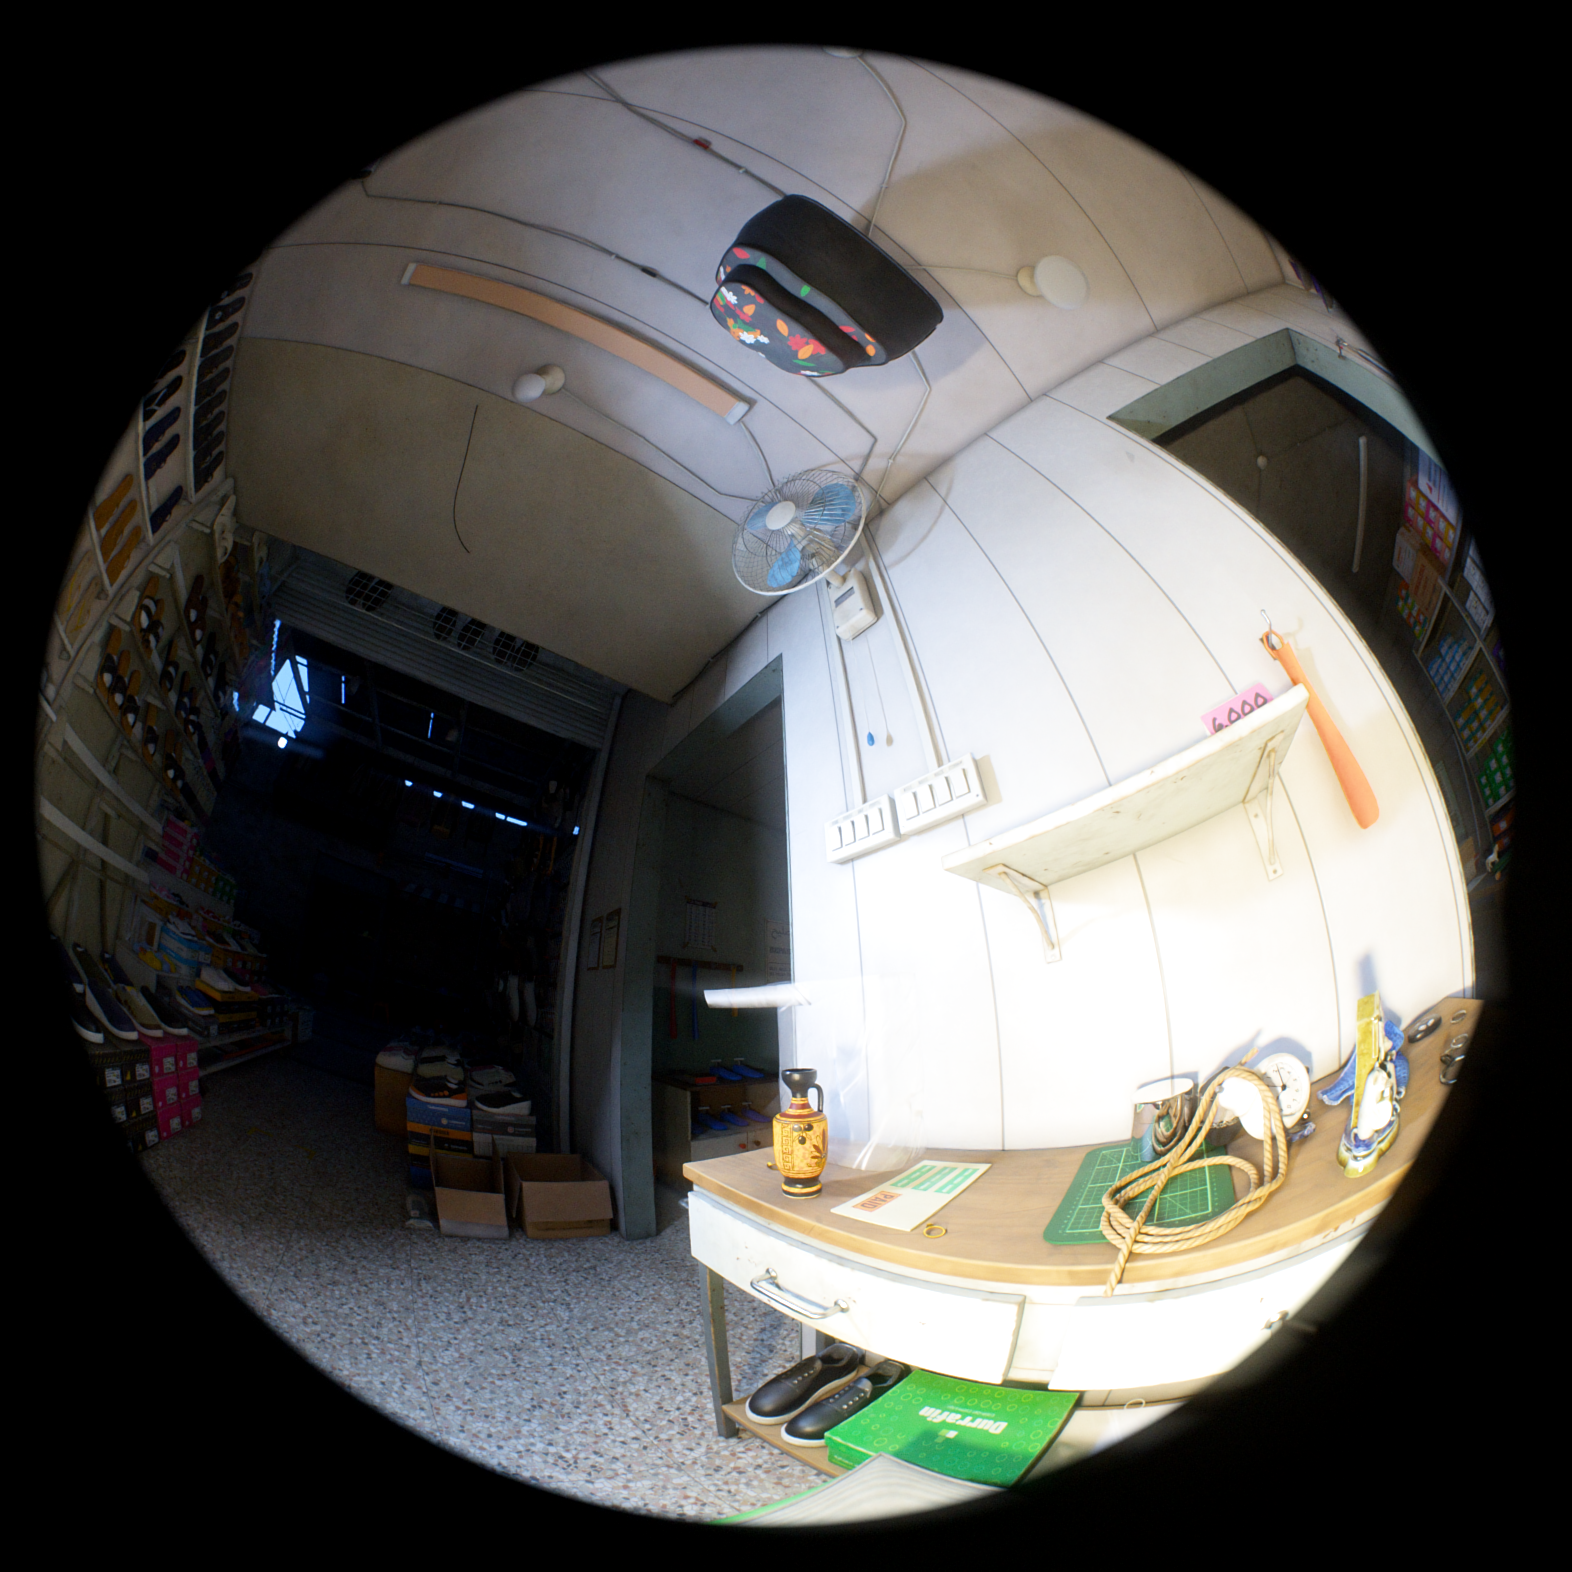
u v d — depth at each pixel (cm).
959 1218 24.9
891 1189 35.0
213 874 102.2
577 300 51.5
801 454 100.7
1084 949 45.4
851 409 87.6
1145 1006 35.7
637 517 115.8
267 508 59.2
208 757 99.2
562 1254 71.8
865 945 74.8
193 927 61.9
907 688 87.4
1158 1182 15.5
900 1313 16.6
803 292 30.8
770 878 308.5
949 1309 14.5
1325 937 17.6
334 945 423.6
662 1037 205.8
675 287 53.3
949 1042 55.3
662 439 94.1
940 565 89.8
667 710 201.9
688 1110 157.5
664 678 182.1
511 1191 88.4
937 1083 53.6
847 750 96.0
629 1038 138.2
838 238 22.7
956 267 44.1
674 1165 149.3
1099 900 46.1
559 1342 28.6
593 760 268.5
